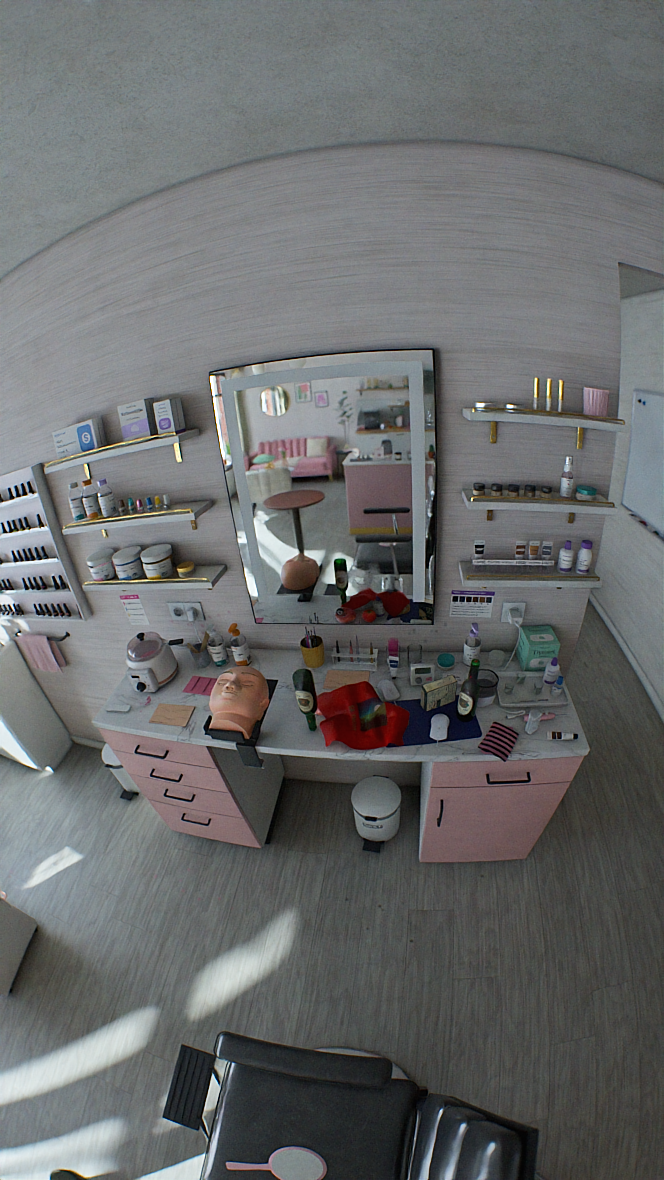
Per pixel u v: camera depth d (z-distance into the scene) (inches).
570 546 44.19
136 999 38.05
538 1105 20.80
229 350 39.15
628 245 25.81
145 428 41.26
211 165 24.58
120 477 48.81
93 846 63.51
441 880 58.74
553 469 42.30
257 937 51.01
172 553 54.44
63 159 14.01
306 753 44.53
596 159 19.54
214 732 39.93
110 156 16.88
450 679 47.65
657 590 86.67
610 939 42.40
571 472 42.09
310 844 66.97
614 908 47.01
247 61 9.08
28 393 42.24
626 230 24.74
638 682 93.04
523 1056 29.17
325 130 20.95
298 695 43.04
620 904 47.27
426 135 21.81
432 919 52.66
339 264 32.99
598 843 58.79
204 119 15.84
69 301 35.06
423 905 55.08
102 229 29.59
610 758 74.83
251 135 20.23
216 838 63.39
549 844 61.13
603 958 39.90
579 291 30.65
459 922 51.53
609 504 39.43
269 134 20.58
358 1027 37.39
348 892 58.31
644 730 79.20
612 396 36.35
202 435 44.97
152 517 45.85
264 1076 19.10
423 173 25.69
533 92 11.54
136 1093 22.39
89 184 20.22
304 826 70.40
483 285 32.47
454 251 30.78
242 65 9.46
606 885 51.20
